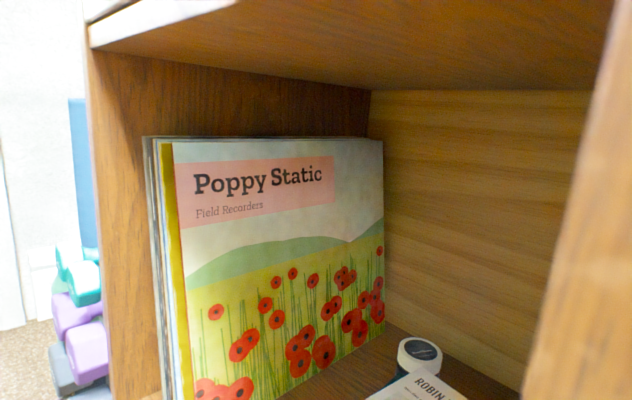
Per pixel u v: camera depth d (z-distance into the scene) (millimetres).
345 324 507
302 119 488
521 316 450
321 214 458
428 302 544
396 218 568
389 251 586
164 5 190
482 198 467
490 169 456
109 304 366
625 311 63
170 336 364
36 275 785
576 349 70
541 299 431
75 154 693
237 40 223
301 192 432
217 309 365
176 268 337
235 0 143
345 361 501
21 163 743
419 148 524
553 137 402
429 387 388
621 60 60
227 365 378
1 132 711
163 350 378
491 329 479
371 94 574
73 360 442
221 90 398
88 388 619
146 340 402
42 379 644
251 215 385
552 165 406
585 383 69
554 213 410
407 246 560
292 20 165
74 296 440
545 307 73
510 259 451
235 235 373
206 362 361
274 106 451
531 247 432
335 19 158
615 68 61
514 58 223
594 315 67
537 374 75
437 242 521
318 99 500
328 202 465
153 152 334
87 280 443
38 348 722
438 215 515
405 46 207
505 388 470
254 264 392
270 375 419
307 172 436
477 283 486
